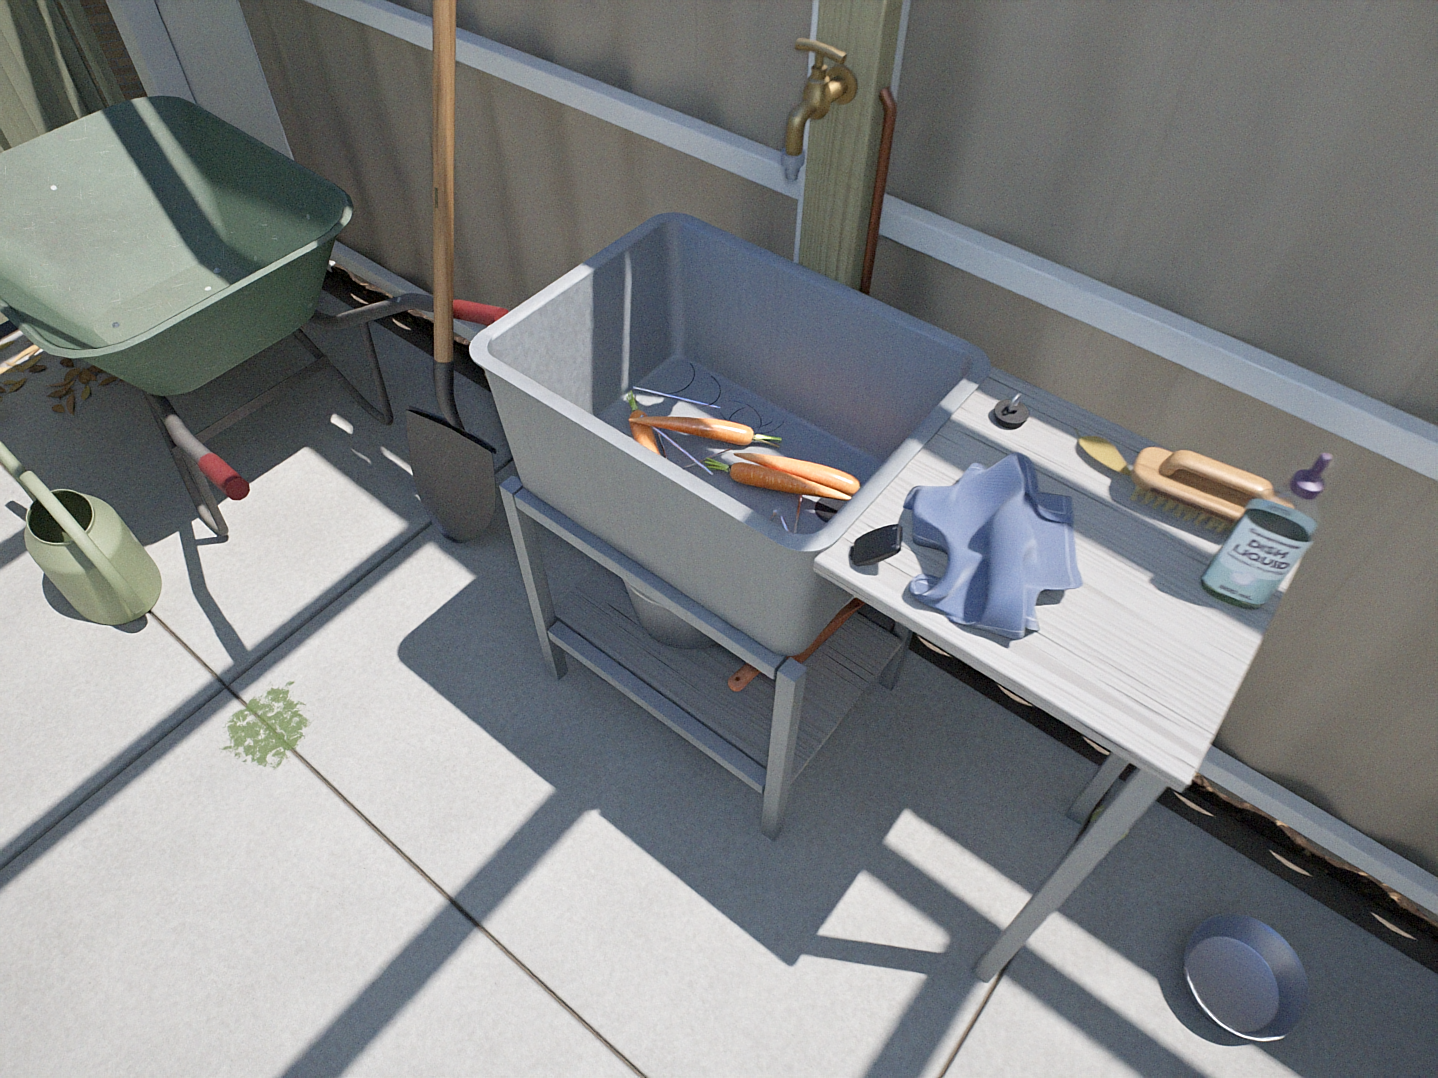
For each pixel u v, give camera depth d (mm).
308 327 2610
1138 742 911
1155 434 1319
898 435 1427
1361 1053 1472
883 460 1480
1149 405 1303
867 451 1490
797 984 1549
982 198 1266
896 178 1351
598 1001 1532
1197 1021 1508
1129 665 965
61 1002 1517
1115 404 1355
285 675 1914
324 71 2113
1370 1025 1498
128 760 1794
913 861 1679
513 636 1975
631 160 1666
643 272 1468
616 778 1778
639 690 1679
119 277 2138
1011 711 1880
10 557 2102
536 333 1339
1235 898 1633
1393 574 1221
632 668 1707
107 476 2259
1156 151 1084
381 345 2560
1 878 1644
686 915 1620
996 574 965
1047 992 1539
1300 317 1107
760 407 1564
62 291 2071
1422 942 1590
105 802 1738
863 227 1290
